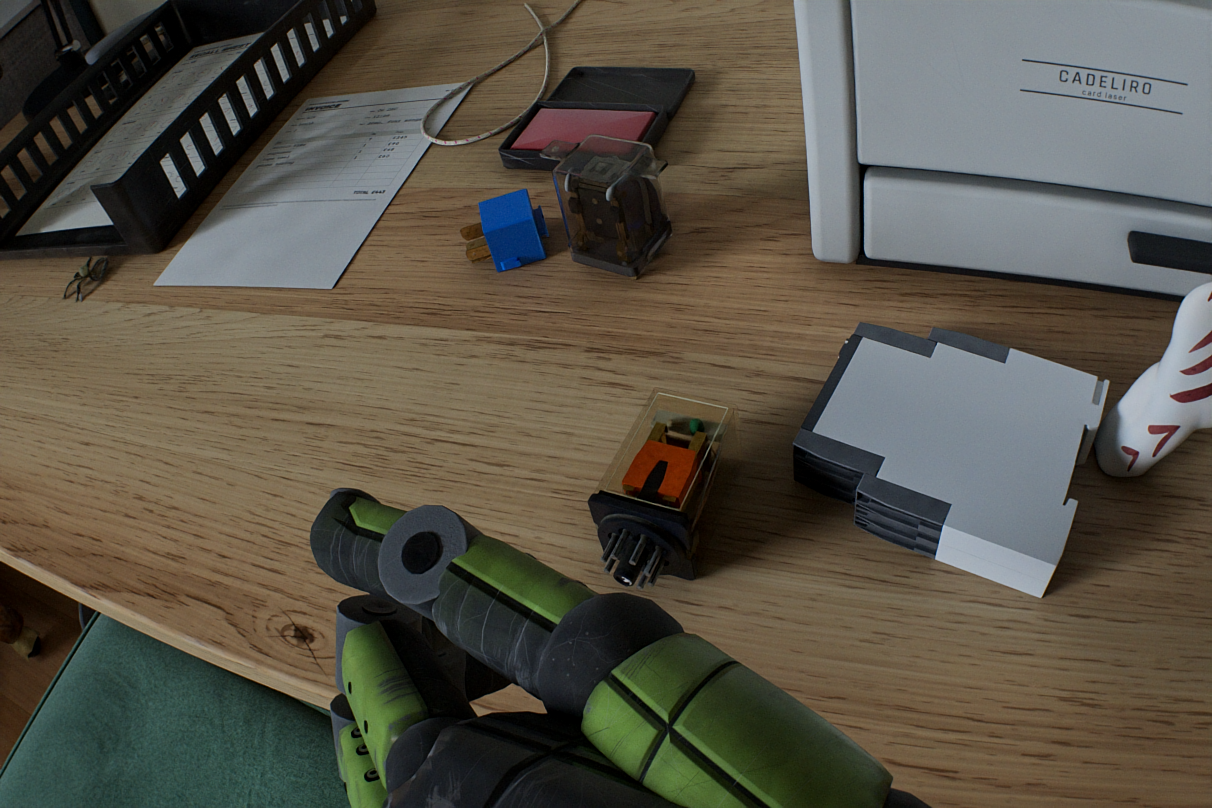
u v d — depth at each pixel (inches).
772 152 17.91
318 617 12.53
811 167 13.51
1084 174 11.67
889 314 14.23
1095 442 11.53
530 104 21.30
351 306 17.31
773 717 3.84
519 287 16.57
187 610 13.05
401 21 27.40
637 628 4.46
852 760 3.68
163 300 19.22
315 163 21.65
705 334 14.78
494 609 4.82
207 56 29.88
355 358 16.23
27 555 14.61
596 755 3.98
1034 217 12.47
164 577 13.60
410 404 15.11
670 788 3.64
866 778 3.58
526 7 25.65
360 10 27.44
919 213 13.27
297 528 13.76
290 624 12.53
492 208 16.67
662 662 4.21
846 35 11.49
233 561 13.56
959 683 9.89
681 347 14.69
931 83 11.60
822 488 12.22
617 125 18.89
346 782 5.50
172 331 18.27
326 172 21.16
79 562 14.21
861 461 11.40
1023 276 13.68
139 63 31.91
